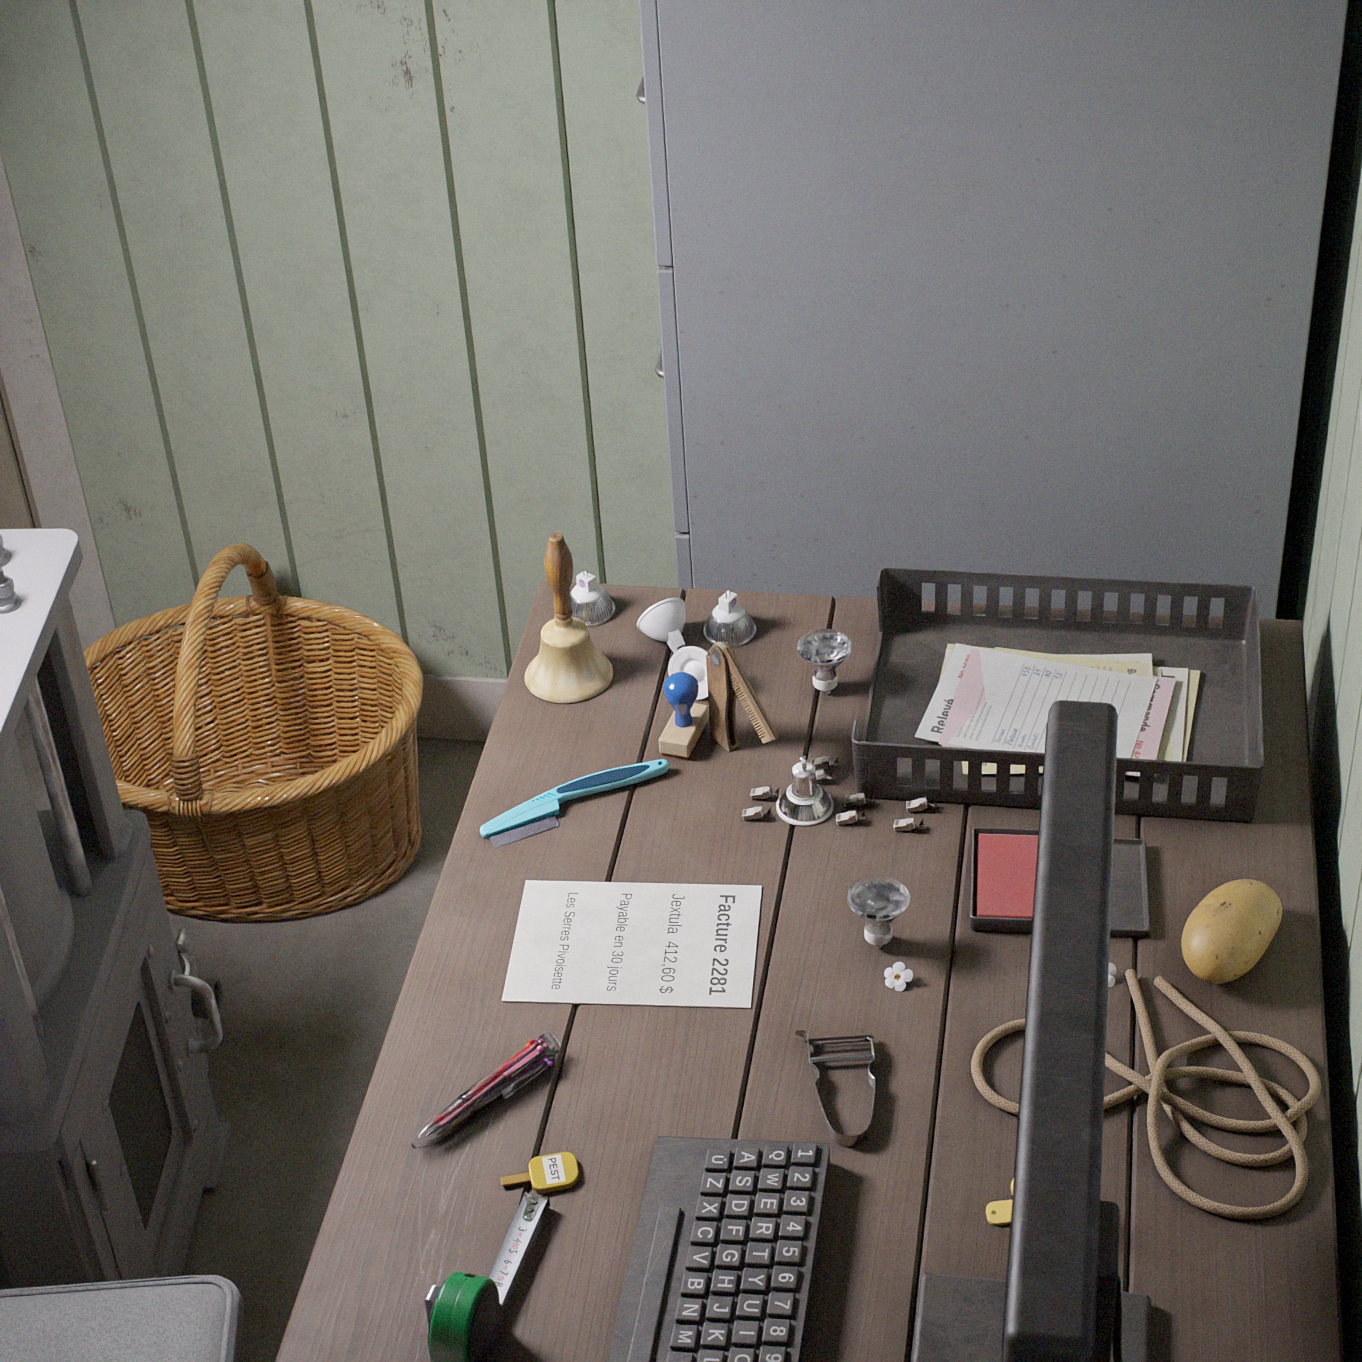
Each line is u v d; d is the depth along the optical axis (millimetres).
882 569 2307
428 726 3423
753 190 2318
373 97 2847
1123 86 2196
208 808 2952
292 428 3155
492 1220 1816
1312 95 2173
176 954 2685
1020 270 2325
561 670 2277
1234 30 2148
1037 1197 1273
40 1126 2258
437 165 2888
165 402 3162
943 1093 1888
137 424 3191
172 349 3110
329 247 2981
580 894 2079
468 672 3360
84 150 2952
